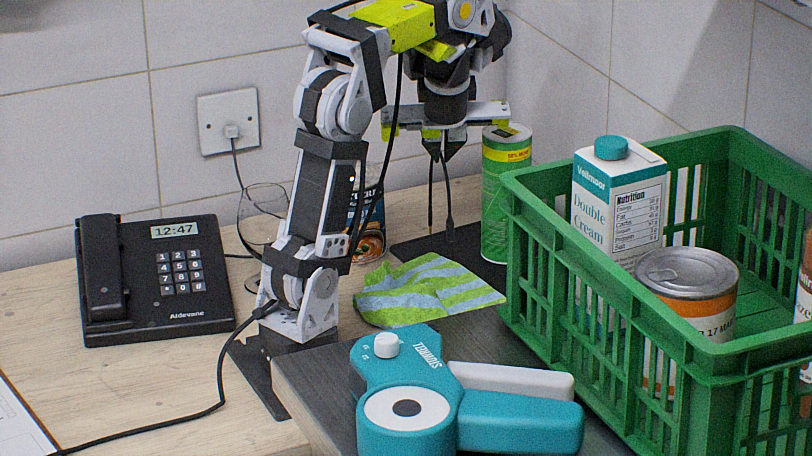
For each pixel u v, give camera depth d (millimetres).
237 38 2237
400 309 2051
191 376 1982
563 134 2311
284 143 2334
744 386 1429
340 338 2055
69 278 2201
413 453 1520
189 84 2236
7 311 2125
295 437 1865
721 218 1859
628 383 1543
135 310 2065
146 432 1878
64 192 2226
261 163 2333
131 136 2233
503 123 2093
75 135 2198
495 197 2174
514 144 2135
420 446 1518
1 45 2105
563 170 1737
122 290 2047
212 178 2310
